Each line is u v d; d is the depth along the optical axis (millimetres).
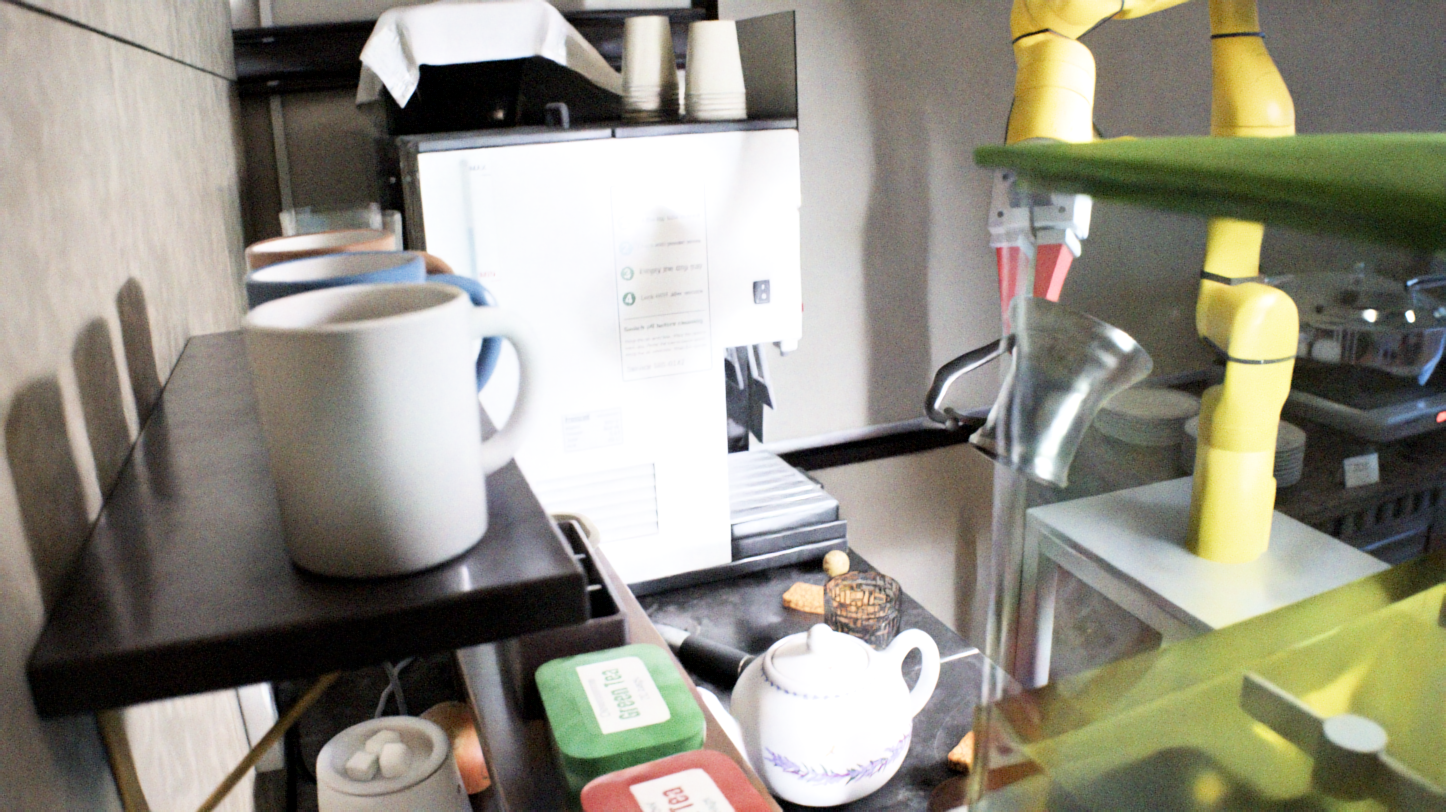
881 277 2096
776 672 869
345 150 1707
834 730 828
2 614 301
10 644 303
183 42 948
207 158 1066
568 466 1189
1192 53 2229
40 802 301
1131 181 262
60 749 332
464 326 375
